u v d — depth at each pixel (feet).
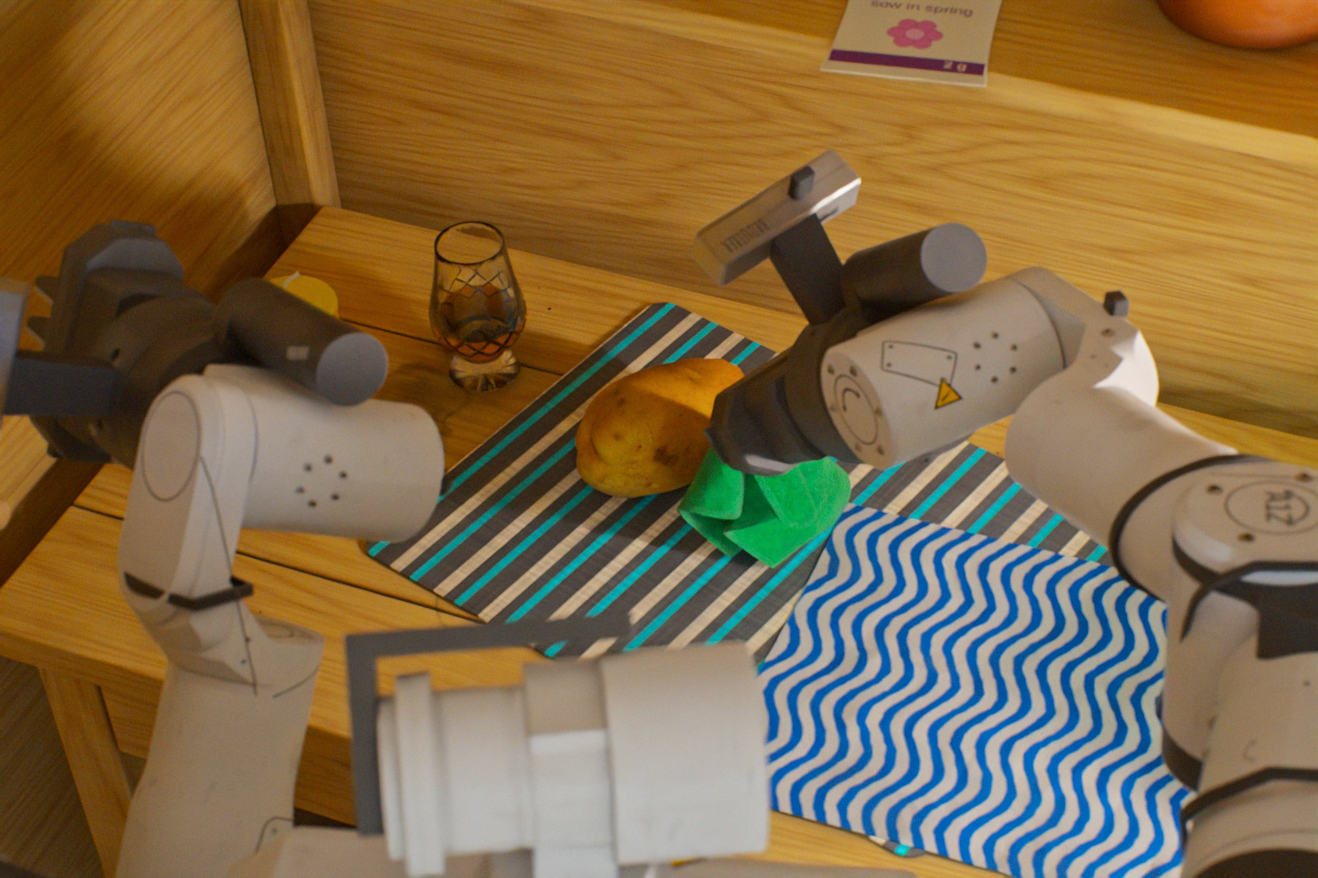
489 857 2.725
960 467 5.409
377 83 6.001
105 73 5.415
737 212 4.332
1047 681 4.962
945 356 3.998
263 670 3.678
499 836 2.538
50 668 5.208
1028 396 3.855
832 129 5.556
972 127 5.404
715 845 2.550
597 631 2.558
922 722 4.900
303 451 3.653
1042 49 4.284
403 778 2.485
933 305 4.111
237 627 3.639
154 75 5.595
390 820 2.510
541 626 2.554
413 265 5.981
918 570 5.191
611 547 5.276
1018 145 5.388
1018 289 4.088
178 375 3.804
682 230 5.934
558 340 5.768
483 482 5.430
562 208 6.038
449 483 3.812
